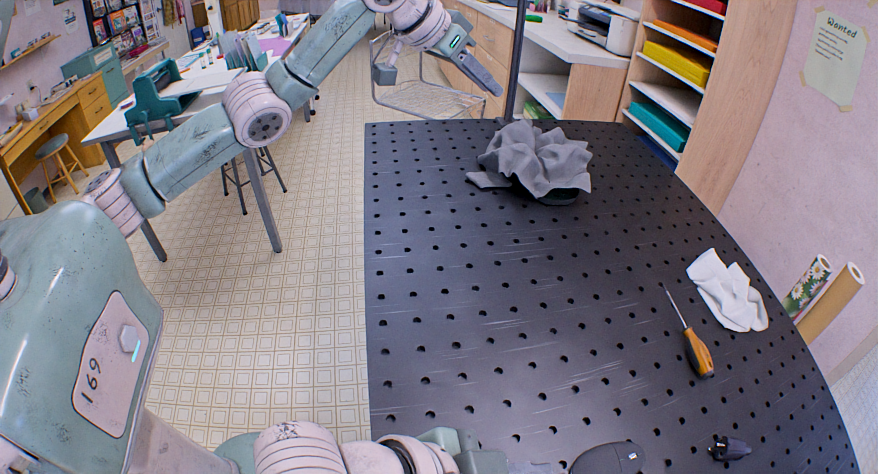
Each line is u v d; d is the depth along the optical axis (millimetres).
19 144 1314
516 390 454
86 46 2340
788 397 370
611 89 1236
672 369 456
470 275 609
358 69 3670
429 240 671
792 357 432
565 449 386
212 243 1669
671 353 478
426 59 3962
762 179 935
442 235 682
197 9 4666
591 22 1387
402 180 814
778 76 764
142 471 410
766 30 655
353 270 1567
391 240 670
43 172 1966
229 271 1536
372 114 2762
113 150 1140
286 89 372
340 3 346
